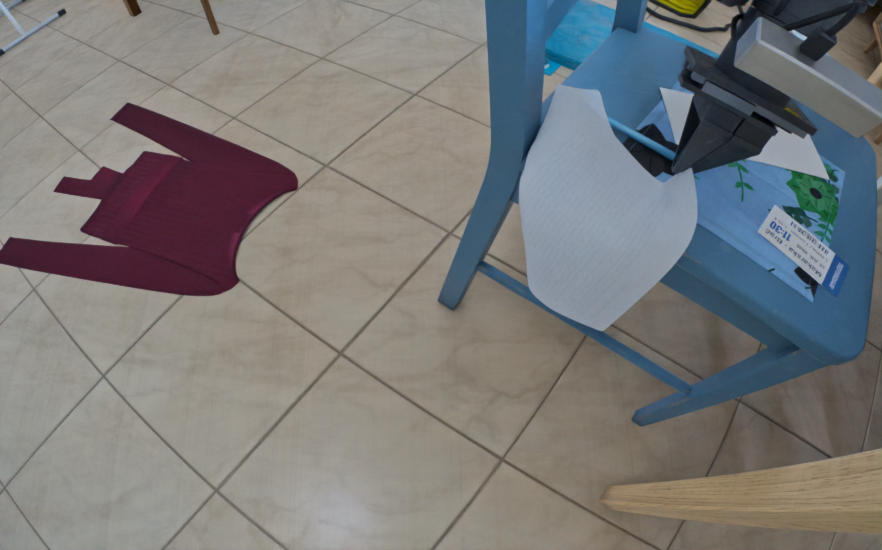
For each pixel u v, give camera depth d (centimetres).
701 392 51.8
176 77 120.8
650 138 43.1
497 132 40.5
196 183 98.0
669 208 36.7
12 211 96.2
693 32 137.4
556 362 78.0
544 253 42.7
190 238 90.4
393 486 67.7
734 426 70.9
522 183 41.0
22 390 73.1
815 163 42.4
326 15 135.8
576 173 39.1
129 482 66.0
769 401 72.8
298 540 62.9
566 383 76.1
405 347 79.6
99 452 68.3
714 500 36.5
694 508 39.2
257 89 115.7
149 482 66.3
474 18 134.2
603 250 38.9
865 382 73.3
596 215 38.6
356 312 82.9
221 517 64.2
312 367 77.6
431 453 70.4
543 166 39.4
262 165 100.3
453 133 105.9
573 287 43.5
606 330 81.0
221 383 75.8
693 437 70.4
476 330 81.2
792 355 35.9
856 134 18.9
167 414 72.6
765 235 37.1
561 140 38.7
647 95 47.0
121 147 106.0
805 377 74.8
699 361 77.5
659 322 81.6
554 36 123.0
